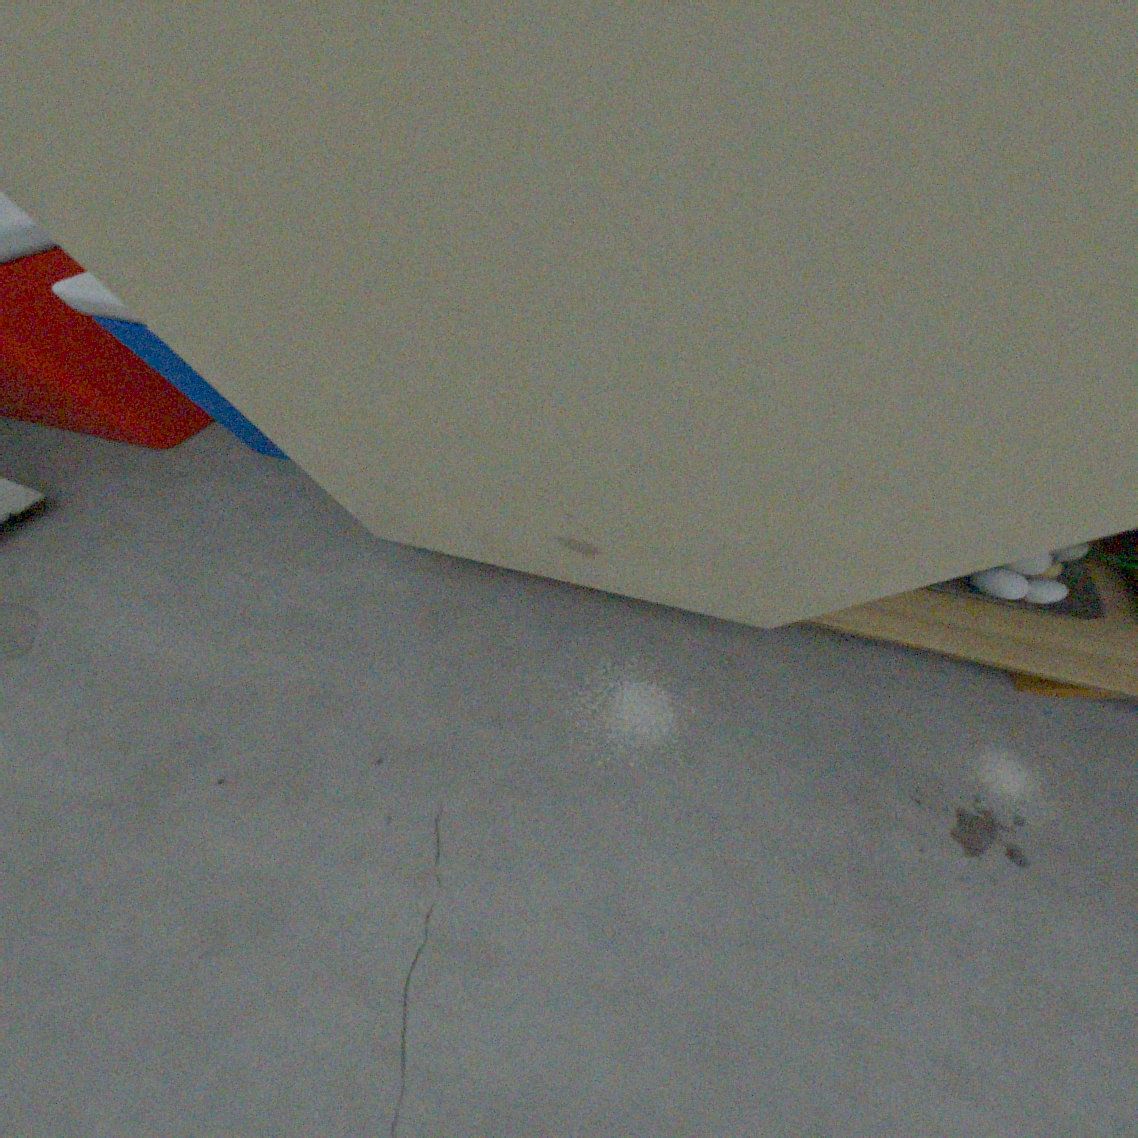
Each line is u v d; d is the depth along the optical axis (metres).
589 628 0.558
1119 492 0.150
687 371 0.149
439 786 0.442
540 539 0.356
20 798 0.428
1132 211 0.084
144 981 0.351
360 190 0.119
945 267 0.100
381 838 0.414
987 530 0.190
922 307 0.110
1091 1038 0.343
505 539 0.380
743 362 0.140
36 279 0.525
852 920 0.384
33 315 0.534
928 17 0.069
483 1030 0.338
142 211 0.145
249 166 0.121
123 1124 0.306
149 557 0.612
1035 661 0.427
